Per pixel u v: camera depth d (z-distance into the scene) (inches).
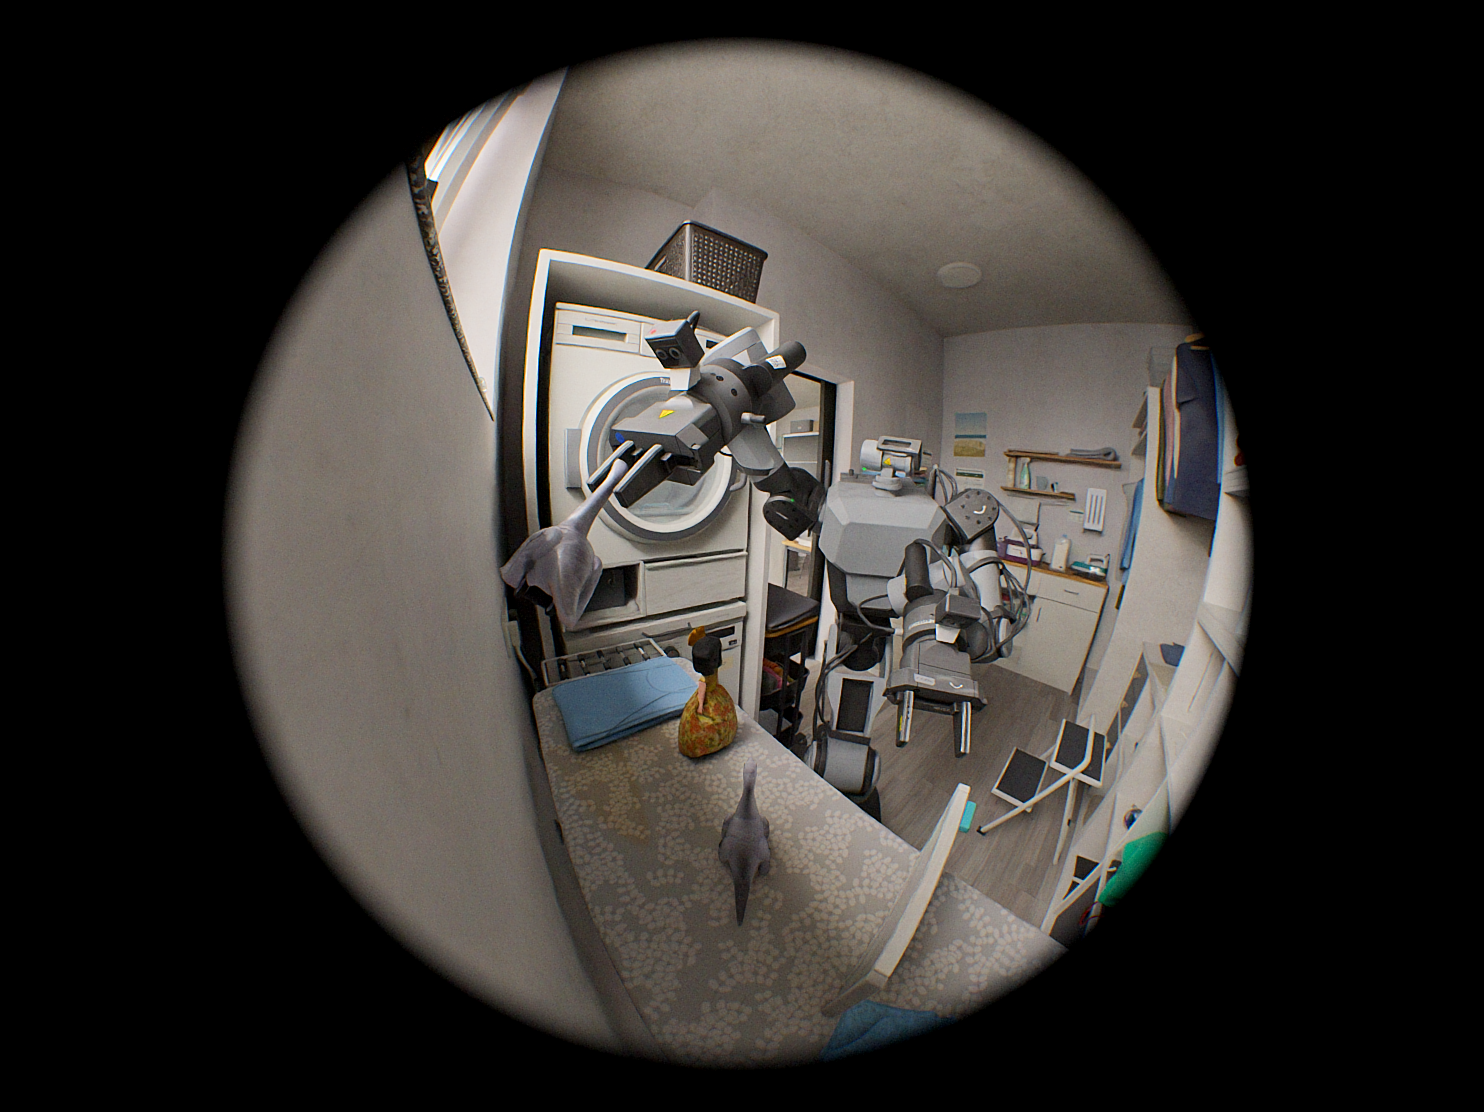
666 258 33.45
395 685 3.67
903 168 34.78
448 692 6.36
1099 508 70.21
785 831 14.17
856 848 12.89
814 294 64.33
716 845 13.32
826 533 28.25
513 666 25.46
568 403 28.18
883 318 79.70
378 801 2.19
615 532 33.66
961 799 9.57
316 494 2.14
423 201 2.73
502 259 21.47
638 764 18.21
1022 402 85.04
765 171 40.83
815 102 24.52
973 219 42.21
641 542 34.36
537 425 44.14
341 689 2.23
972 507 25.12
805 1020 5.44
